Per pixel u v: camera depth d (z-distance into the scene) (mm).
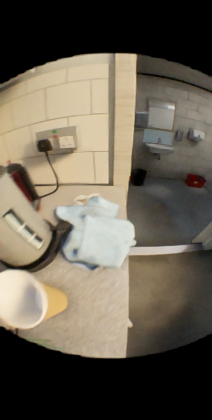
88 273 209
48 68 112
